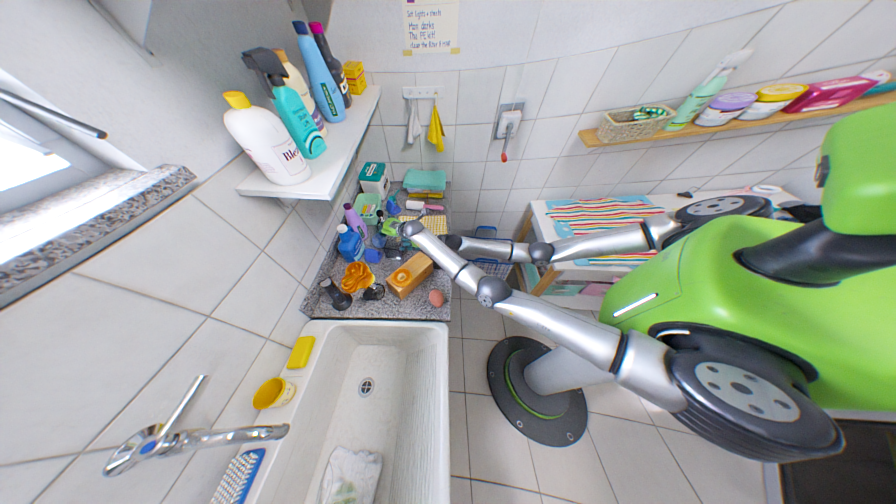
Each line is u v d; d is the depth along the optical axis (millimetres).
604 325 474
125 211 428
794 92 1028
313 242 917
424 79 1060
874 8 1003
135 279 462
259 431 487
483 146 1268
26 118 423
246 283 644
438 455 647
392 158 1353
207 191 558
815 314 399
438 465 637
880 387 382
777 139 1284
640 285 571
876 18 1020
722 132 1245
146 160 482
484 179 1430
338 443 902
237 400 660
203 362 569
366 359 1062
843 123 380
